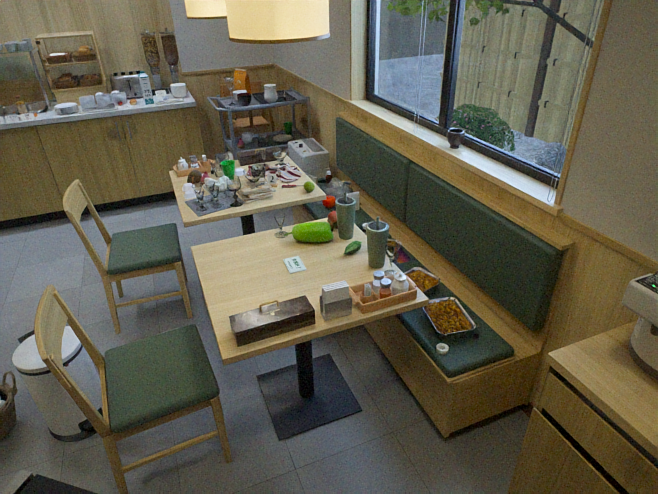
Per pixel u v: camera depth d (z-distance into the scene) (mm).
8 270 3229
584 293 1616
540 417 1294
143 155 3844
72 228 3751
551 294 1711
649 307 989
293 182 2601
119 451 1962
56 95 3672
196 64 4306
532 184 1797
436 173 2211
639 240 1383
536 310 1742
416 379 2036
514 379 1891
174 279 3071
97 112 3555
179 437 2013
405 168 2430
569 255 1628
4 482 1856
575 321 1682
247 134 3903
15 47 3455
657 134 1267
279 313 1503
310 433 2011
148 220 3834
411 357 2035
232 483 1823
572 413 1175
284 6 1218
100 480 1851
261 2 1212
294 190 2505
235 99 3701
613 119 1377
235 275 1810
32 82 3876
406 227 2696
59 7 3725
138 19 3966
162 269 2518
